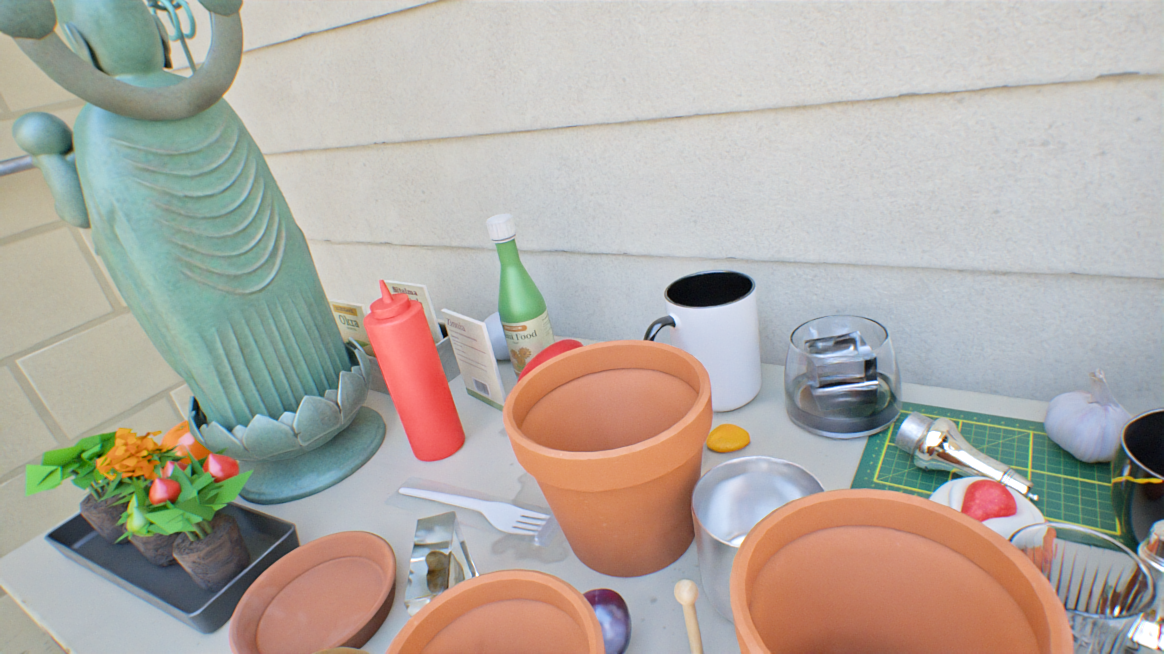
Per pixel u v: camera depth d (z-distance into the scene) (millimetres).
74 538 620
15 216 1166
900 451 526
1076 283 523
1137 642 331
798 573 344
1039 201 507
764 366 684
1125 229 485
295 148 999
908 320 610
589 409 524
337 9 813
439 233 911
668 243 711
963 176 528
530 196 790
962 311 580
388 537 554
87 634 518
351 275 1091
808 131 579
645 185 695
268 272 595
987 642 303
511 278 680
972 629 313
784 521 336
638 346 506
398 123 851
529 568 492
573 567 485
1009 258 535
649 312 776
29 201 1181
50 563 611
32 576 598
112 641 506
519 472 601
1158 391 524
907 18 496
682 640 413
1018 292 549
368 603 481
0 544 1198
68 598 561
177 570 561
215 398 584
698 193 665
